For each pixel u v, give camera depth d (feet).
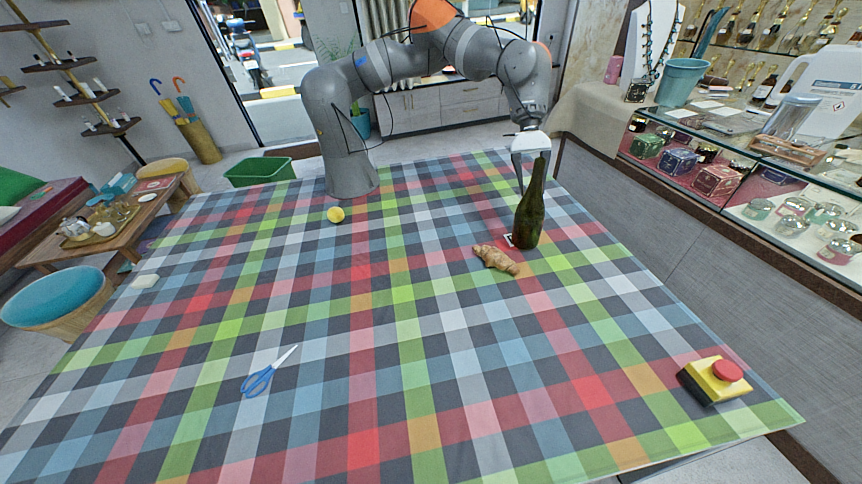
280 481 1.705
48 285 4.539
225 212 3.904
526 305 2.474
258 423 1.944
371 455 1.765
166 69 9.647
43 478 1.809
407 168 4.455
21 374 5.067
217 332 2.501
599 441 1.735
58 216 6.717
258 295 2.776
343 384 2.093
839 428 2.999
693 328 2.215
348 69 3.252
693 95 4.591
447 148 10.532
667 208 4.233
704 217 3.759
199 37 9.349
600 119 4.944
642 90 4.404
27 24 7.015
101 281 4.753
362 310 2.559
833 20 5.383
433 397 1.983
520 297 2.539
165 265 3.195
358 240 3.271
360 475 1.697
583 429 1.785
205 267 3.124
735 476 3.412
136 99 9.952
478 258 2.926
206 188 9.599
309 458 1.778
